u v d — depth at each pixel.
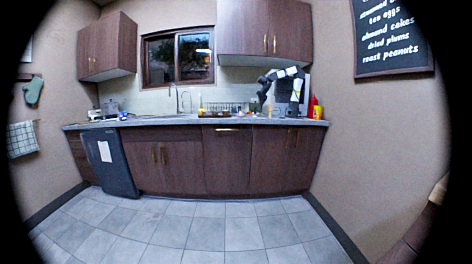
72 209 0.727
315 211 0.955
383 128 0.426
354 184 0.602
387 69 0.343
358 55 0.493
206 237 0.780
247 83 1.314
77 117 0.994
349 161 0.661
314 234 0.734
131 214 0.891
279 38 0.902
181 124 0.870
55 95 0.682
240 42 0.917
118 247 0.576
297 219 0.901
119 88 1.270
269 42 0.916
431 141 0.185
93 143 0.857
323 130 0.904
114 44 0.848
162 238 0.730
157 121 0.819
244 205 1.110
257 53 0.948
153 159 0.906
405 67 0.250
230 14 0.833
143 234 0.730
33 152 0.481
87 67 0.886
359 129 0.585
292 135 0.912
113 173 0.955
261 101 0.942
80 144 0.898
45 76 0.526
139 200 1.080
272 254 0.641
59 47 0.578
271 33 0.889
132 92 1.298
